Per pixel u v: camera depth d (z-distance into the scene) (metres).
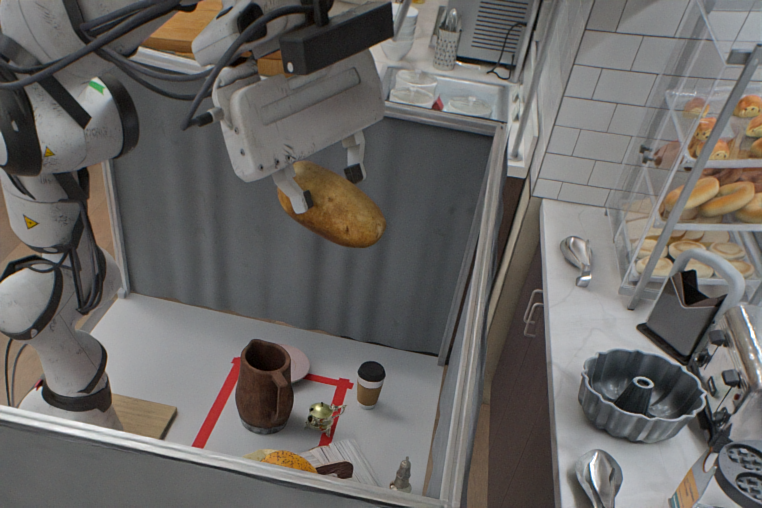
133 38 0.907
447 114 1.523
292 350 1.847
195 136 1.666
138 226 1.839
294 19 0.699
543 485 1.773
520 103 3.037
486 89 3.150
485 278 1.090
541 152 2.426
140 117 1.661
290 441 1.645
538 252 2.505
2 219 3.627
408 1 2.381
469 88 3.156
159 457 0.758
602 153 2.340
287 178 0.756
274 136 0.730
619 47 2.154
